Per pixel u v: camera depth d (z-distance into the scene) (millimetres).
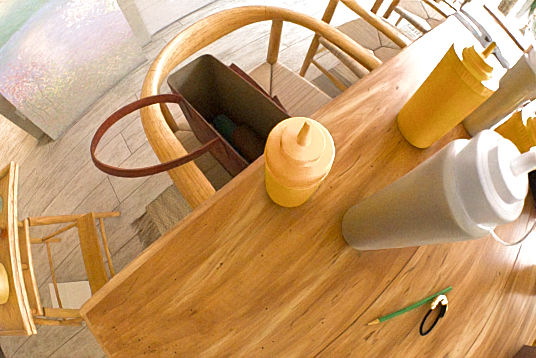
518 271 272
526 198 324
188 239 311
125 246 1024
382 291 286
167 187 1125
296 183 214
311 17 551
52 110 1074
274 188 263
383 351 255
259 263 302
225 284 292
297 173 206
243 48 1429
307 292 289
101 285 682
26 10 535
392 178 340
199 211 327
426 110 285
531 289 252
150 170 344
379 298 283
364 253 305
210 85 603
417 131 325
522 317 234
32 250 972
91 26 934
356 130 366
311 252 306
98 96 1309
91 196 1103
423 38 469
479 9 625
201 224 318
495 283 272
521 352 191
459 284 280
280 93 775
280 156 211
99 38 1031
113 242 1028
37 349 737
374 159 350
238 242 311
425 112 289
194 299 284
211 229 316
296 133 205
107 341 253
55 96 1036
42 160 1180
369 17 570
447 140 365
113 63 1232
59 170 1154
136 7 1165
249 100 517
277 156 211
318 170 207
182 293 287
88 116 1280
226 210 325
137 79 1363
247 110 564
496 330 238
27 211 1055
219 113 726
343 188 335
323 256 305
